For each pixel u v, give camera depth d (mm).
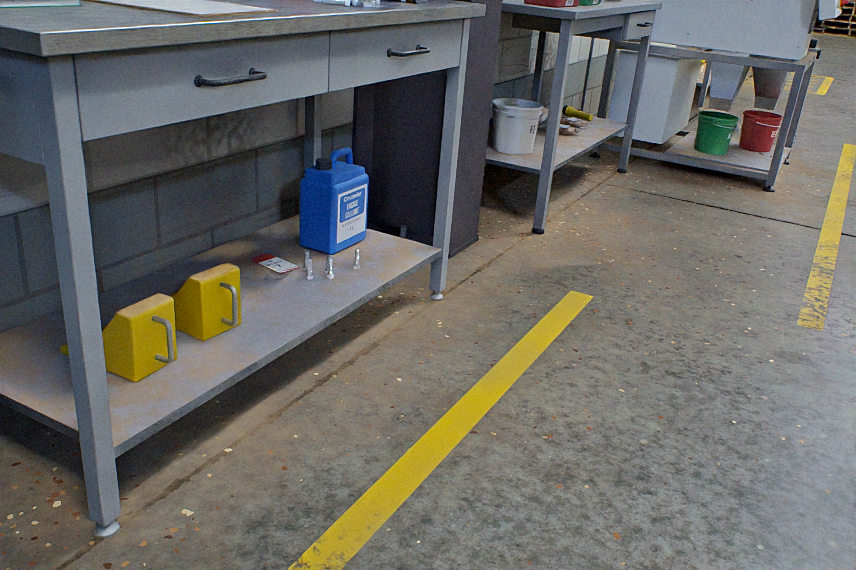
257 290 2038
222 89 1395
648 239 3198
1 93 1154
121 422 1462
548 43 4391
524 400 1985
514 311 2465
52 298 1899
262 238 2380
